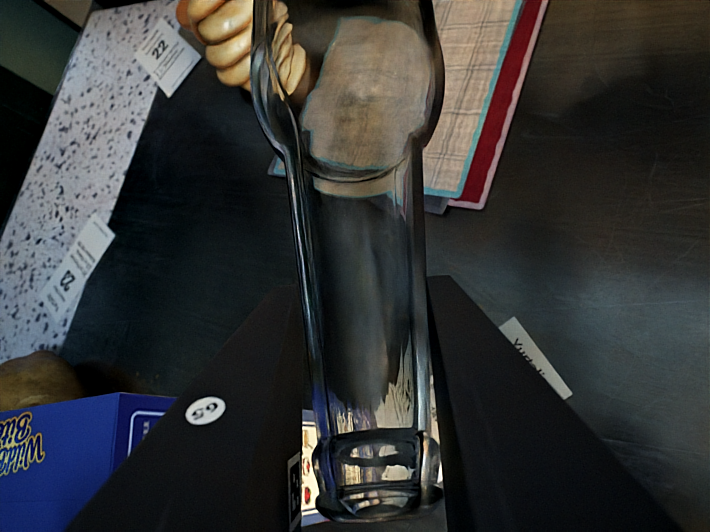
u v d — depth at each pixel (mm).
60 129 685
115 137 617
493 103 382
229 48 471
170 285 501
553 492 64
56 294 586
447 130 392
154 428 80
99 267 564
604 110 344
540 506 63
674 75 329
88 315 550
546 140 358
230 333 448
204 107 552
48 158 680
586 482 65
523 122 370
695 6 334
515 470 68
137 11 673
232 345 98
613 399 296
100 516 67
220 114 536
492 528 61
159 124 583
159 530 64
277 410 90
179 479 71
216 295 468
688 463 272
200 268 488
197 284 484
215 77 557
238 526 65
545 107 365
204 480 70
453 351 91
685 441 275
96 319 542
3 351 607
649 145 324
